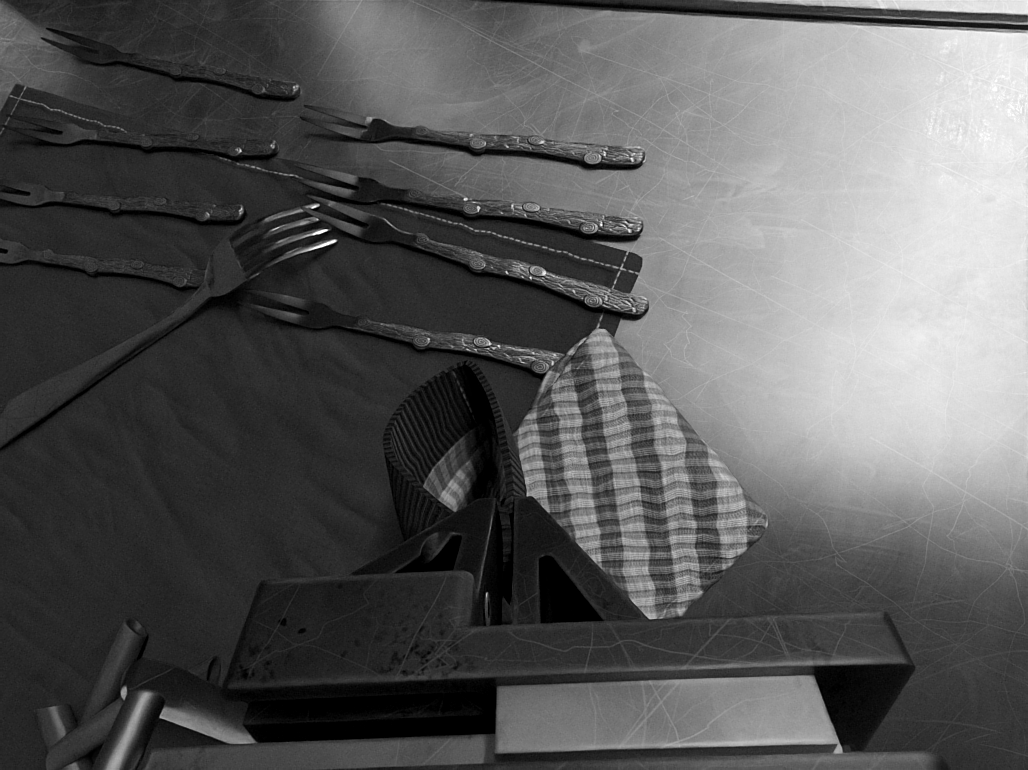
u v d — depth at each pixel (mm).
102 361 302
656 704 80
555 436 238
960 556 211
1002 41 244
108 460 293
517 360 255
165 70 334
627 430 227
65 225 330
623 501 227
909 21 257
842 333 234
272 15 330
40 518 295
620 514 228
